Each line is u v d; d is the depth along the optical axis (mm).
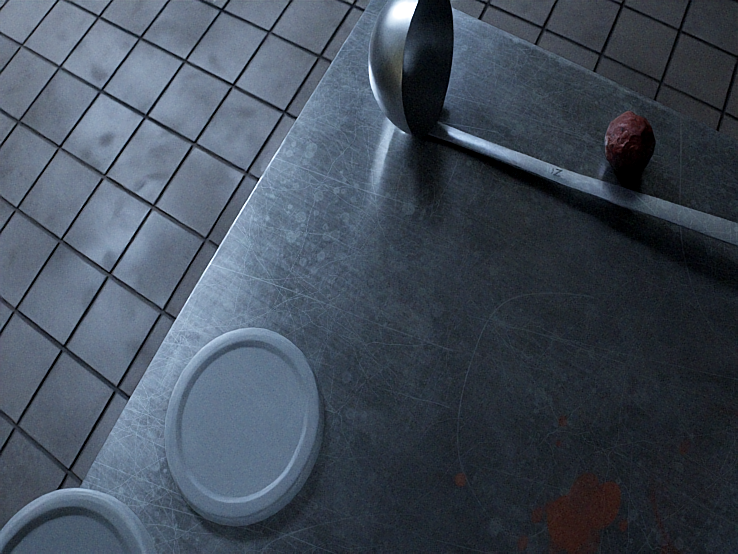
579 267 479
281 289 475
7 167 1608
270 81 1693
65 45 1765
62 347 1420
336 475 424
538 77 547
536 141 522
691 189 503
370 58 479
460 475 423
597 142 521
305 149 523
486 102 538
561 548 404
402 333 461
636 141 483
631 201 484
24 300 1462
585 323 462
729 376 445
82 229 1532
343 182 510
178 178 1583
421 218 496
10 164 1612
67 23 1798
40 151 1625
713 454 425
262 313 468
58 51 1757
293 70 1706
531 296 471
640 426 433
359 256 485
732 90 1663
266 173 514
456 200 502
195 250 1505
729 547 402
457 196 503
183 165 1598
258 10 1793
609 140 492
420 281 476
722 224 469
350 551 405
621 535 407
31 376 1389
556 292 472
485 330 461
